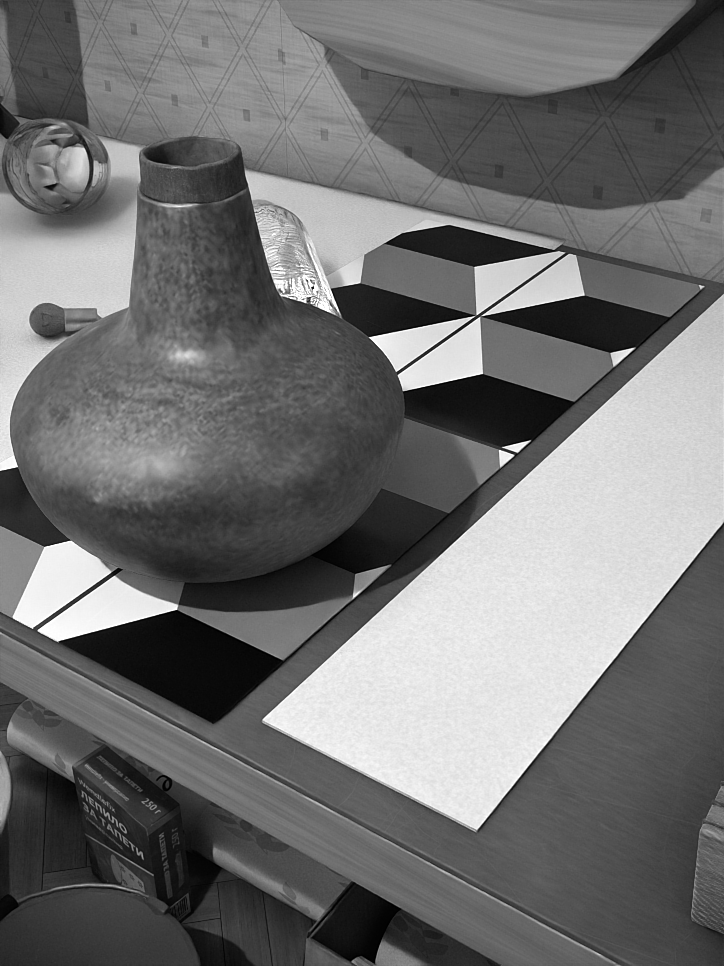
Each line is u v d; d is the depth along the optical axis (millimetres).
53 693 589
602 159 960
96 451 537
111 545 551
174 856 1346
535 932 456
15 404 588
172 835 1330
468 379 784
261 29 1092
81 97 1261
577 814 489
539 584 609
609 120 942
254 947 1376
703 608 594
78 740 1546
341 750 517
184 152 557
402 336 835
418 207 1037
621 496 672
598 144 957
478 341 828
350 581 612
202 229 532
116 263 947
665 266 971
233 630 582
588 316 857
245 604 598
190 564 551
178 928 1156
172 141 553
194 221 530
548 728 527
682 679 553
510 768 508
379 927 1331
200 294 543
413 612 592
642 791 499
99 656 568
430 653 567
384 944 1300
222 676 556
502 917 464
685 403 756
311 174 1134
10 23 1272
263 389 547
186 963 1151
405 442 721
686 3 745
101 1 1186
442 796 496
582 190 982
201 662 564
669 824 484
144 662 564
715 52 873
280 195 1066
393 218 1018
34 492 567
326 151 1112
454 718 532
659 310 864
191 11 1128
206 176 524
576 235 1004
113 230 1004
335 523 566
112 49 1206
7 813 1208
